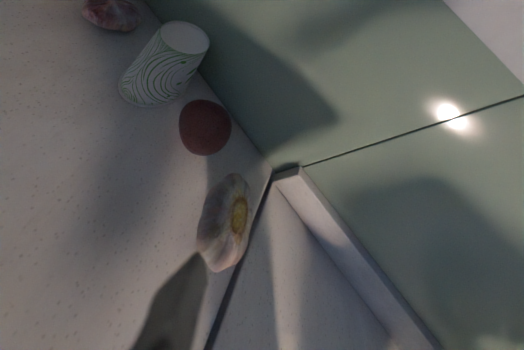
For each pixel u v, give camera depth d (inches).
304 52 6.98
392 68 5.77
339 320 7.19
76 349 3.44
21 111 4.79
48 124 4.98
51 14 6.76
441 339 7.68
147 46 5.97
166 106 7.67
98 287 4.00
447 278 6.83
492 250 5.88
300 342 5.89
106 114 6.04
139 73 6.16
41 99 5.19
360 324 7.70
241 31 8.07
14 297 3.34
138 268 4.54
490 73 4.77
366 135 6.75
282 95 8.00
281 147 8.86
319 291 7.35
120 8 7.66
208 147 6.43
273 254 6.99
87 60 6.65
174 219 5.60
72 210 4.38
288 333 5.82
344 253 8.19
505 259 5.78
